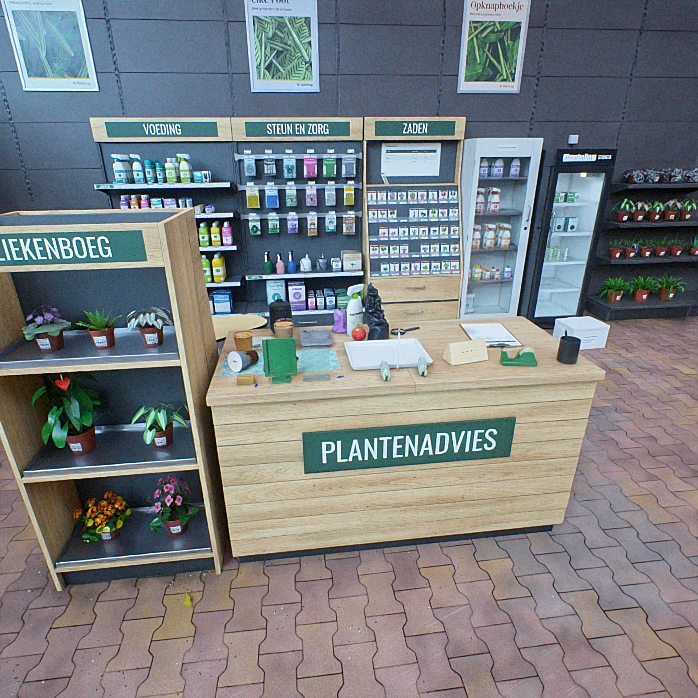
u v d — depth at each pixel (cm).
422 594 189.6
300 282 455.3
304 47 404.8
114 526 193.7
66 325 163.4
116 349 165.5
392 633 174.2
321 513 194.8
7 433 162.5
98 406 183.1
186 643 171.3
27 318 159.4
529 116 450.7
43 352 163.5
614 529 221.6
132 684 158.1
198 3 383.9
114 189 426.8
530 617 179.7
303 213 453.0
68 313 177.6
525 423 189.0
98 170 424.4
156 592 191.7
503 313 484.3
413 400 177.5
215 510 195.3
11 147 408.9
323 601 187.1
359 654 166.9
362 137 431.4
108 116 408.4
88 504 213.8
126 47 389.9
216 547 193.5
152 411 179.4
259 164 433.1
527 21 416.8
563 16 419.9
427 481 194.5
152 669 162.7
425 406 179.2
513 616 180.1
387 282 453.4
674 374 378.1
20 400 171.0
